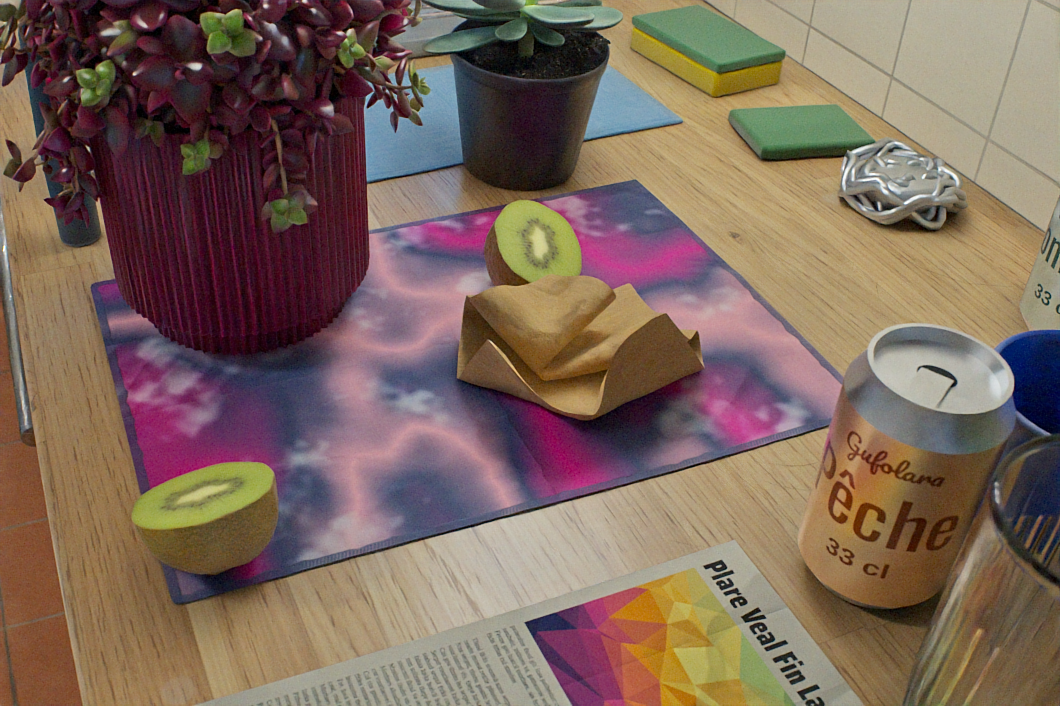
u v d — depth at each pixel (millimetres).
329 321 602
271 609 453
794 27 919
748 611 464
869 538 434
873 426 408
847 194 726
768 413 564
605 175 751
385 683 427
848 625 461
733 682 435
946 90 779
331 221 546
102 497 496
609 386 538
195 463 515
